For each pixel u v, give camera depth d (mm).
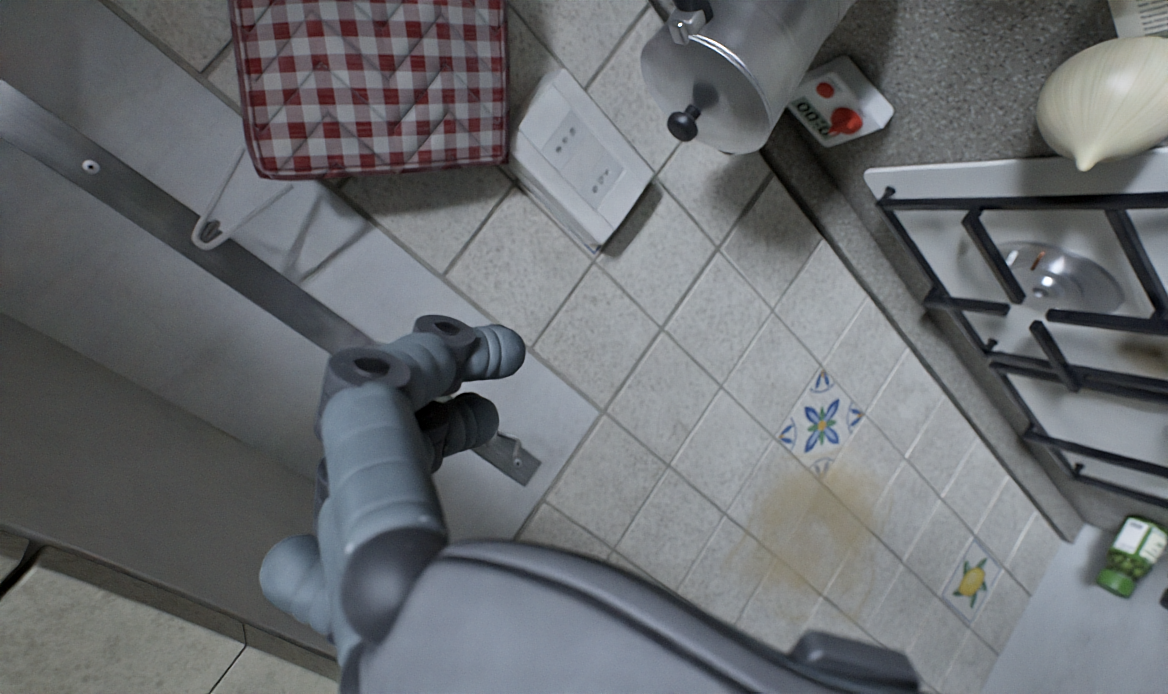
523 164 571
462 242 593
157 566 278
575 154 592
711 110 446
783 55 428
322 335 557
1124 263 626
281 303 539
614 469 709
